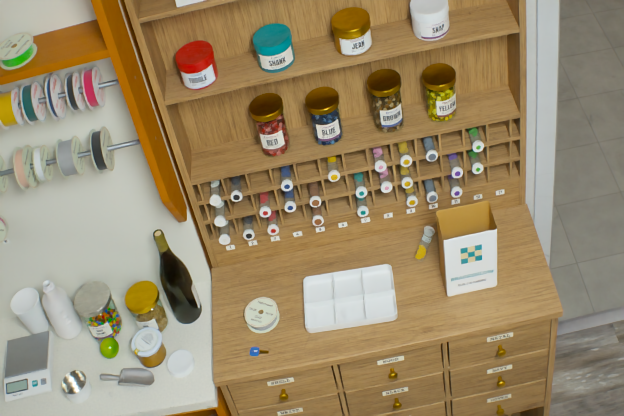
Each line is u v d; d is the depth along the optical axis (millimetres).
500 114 2145
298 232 2333
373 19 2052
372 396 2278
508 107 2158
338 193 2256
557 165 3738
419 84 2192
